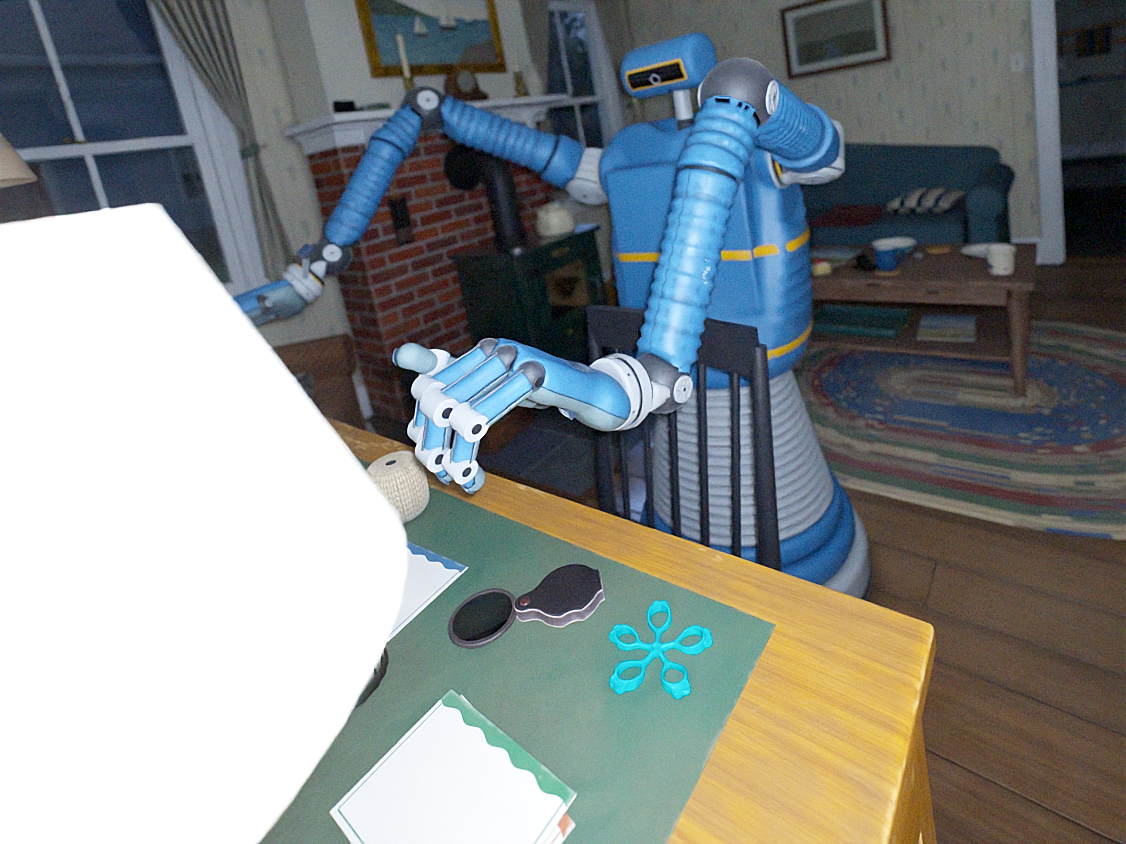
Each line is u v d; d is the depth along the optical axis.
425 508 0.792
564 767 0.438
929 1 3.611
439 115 1.413
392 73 2.811
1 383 0.138
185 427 0.166
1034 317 2.843
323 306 2.860
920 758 0.505
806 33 4.073
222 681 0.149
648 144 1.399
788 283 1.270
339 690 0.172
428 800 0.429
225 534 0.163
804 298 1.331
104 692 0.133
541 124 3.971
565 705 0.484
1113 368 2.264
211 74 2.428
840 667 0.479
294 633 0.168
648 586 0.593
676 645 0.517
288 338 2.728
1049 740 1.088
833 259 2.696
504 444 2.461
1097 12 6.585
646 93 1.372
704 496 0.996
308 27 2.554
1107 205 4.638
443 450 0.555
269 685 0.157
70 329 0.152
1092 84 6.746
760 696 0.466
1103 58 6.642
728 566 0.603
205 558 0.157
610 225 4.638
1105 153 6.807
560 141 1.494
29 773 0.122
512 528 0.720
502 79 3.394
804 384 2.556
